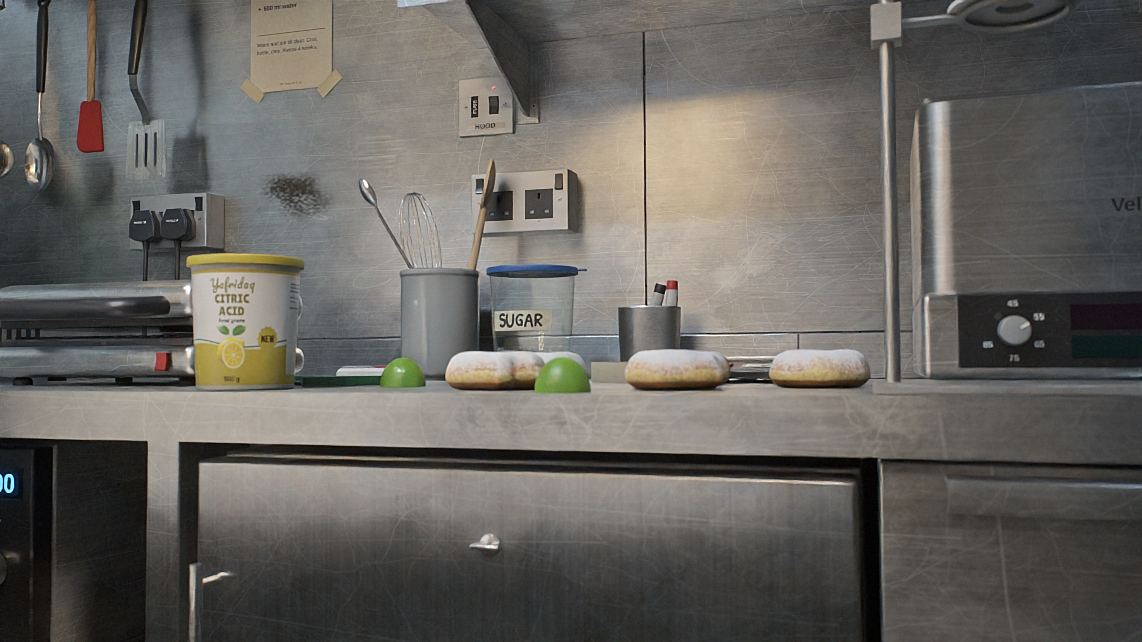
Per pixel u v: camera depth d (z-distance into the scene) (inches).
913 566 29.55
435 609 33.92
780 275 53.02
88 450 48.73
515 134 57.86
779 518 30.60
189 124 64.69
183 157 64.74
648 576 31.76
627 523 32.03
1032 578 28.57
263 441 35.00
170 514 37.51
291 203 62.18
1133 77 48.32
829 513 30.17
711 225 54.23
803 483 30.43
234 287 36.98
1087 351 33.34
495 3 51.13
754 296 53.39
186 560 37.76
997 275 34.33
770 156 53.41
